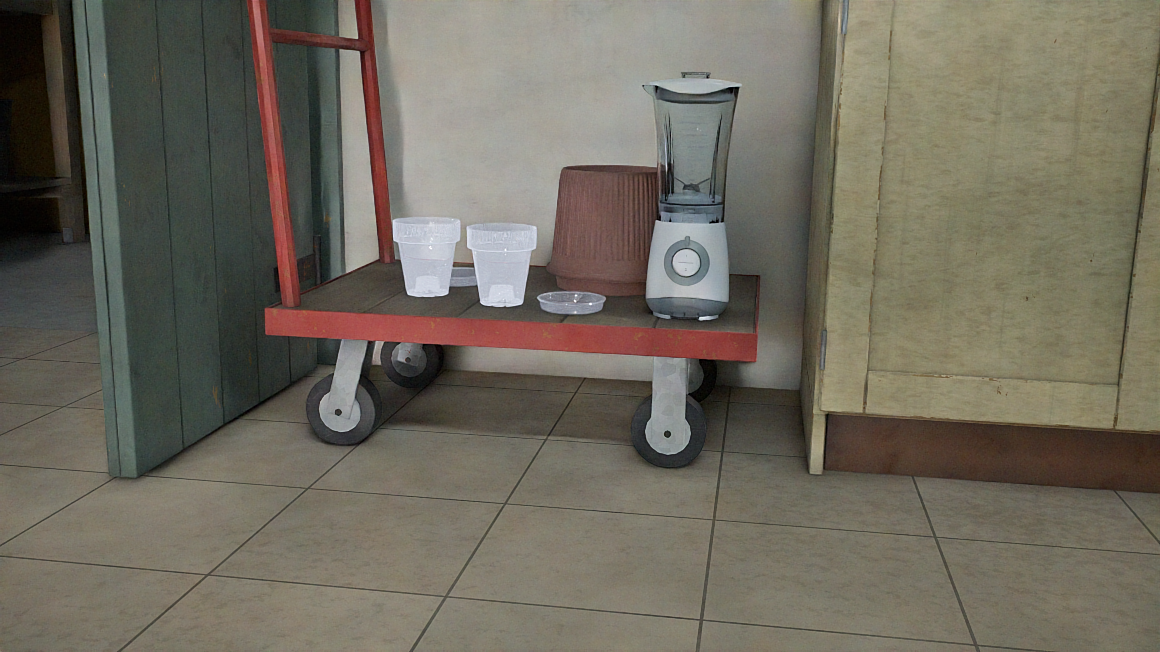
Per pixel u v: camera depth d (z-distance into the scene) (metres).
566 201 1.576
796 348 1.826
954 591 1.105
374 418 1.499
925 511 1.315
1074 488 1.402
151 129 1.344
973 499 1.357
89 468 1.407
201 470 1.407
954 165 1.296
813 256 1.598
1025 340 1.325
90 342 2.078
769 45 1.734
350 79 1.852
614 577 1.122
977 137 1.286
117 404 1.335
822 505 1.328
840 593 1.096
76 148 3.299
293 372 1.795
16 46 3.426
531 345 1.384
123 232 1.296
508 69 1.806
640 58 1.769
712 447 1.536
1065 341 1.318
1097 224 1.285
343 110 1.865
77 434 1.540
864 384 1.360
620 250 1.547
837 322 1.349
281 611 1.037
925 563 1.170
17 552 1.154
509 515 1.279
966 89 1.277
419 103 1.842
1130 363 1.304
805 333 1.726
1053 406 1.329
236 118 1.558
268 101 1.393
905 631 1.021
